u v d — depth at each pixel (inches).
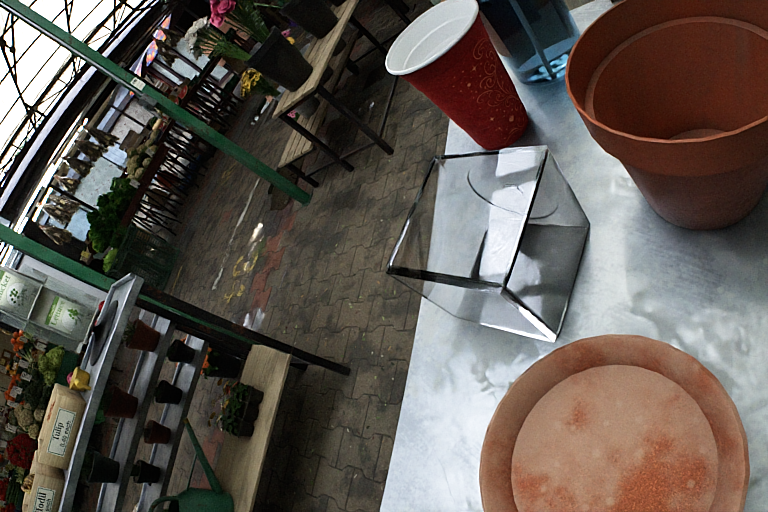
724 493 4.30
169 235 209.91
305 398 65.84
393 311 60.74
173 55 208.77
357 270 71.60
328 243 82.65
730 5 4.69
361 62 120.46
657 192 6.24
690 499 4.80
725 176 4.73
